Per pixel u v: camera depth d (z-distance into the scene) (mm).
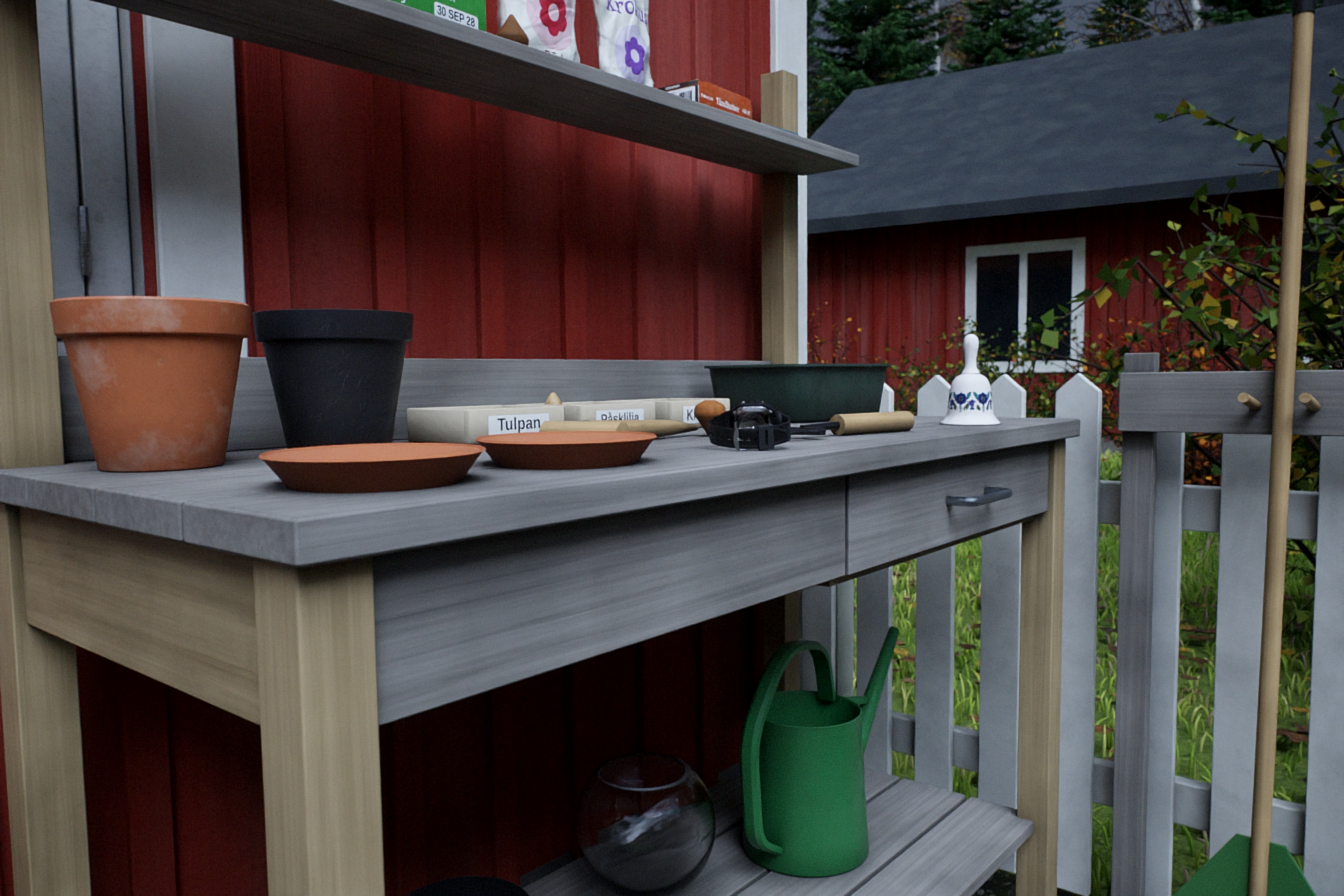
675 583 823
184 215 1058
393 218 1258
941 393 1781
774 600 1855
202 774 1113
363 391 952
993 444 1263
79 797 921
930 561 1818
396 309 1267
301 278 1180
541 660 709
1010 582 1723
